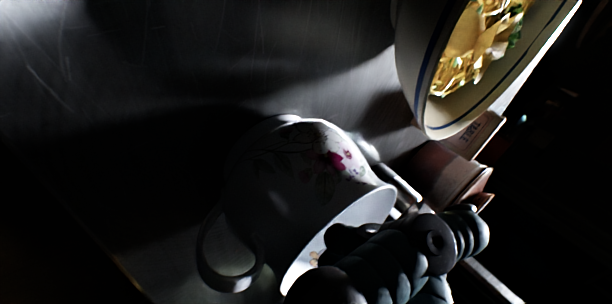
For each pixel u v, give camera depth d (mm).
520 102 1897
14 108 108
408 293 61
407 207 321
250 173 158
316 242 214
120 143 141
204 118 163
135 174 157
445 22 125
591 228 2645
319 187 149
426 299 71
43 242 1173
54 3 98
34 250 1171
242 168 162
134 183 160
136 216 175
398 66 178
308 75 194
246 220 158
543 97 1979
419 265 63
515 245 7205
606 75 2438
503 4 185
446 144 331
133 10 112
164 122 149
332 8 172
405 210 319
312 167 153
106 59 116
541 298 6330
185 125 158
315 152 158
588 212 2745
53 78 110
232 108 171
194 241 227
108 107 128
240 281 134
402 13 161
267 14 148
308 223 141
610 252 2627
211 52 142
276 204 149
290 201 148
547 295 6386
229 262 284
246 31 147
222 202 168
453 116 234
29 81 106
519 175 3009
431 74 138
